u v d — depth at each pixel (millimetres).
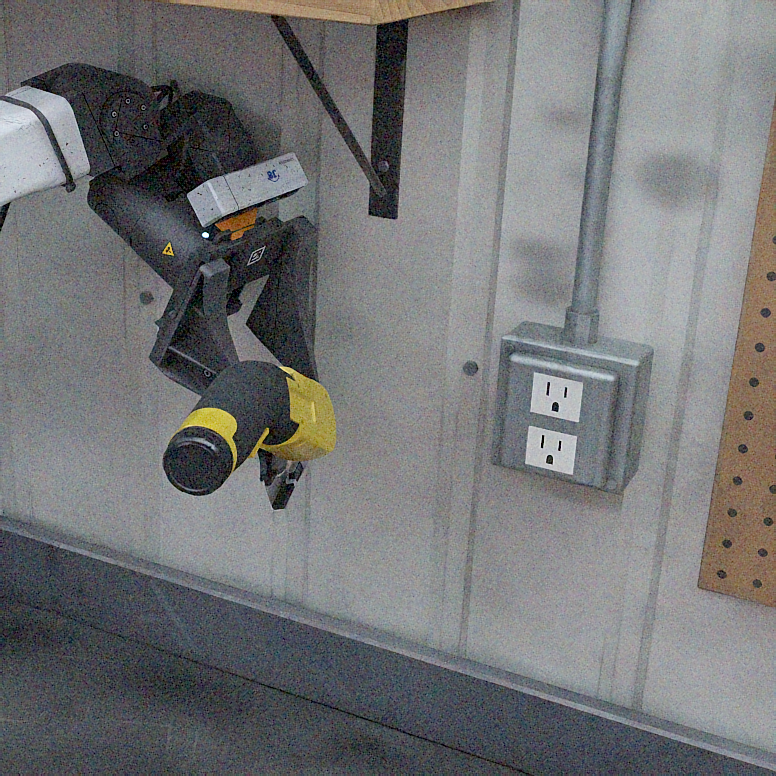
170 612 1199
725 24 876
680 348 961
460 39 949
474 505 1075
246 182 891
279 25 820
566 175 947
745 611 996
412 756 1099
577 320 944
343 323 1068
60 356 1211
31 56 1117
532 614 1079
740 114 881
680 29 881
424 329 1038
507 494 1053
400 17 767
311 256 972
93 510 1256
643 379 945
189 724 1123
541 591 1069
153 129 922
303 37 1012
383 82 981
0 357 1251
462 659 1092
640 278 948
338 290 1060
